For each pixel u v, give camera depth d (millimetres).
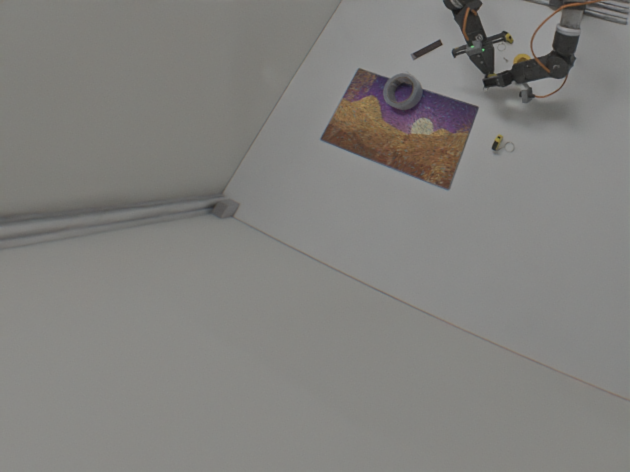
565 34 568
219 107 693
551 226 683
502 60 872
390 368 450
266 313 470
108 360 315
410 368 463
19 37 386
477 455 359
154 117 569
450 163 753
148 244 519
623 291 620
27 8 387
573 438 427
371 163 766
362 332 505
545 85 832
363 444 329
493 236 680
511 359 563
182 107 615
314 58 911
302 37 883
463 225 693
